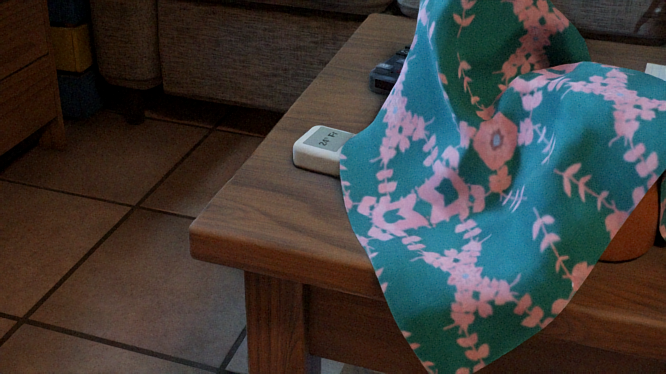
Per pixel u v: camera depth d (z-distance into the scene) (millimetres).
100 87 1856
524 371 593
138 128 1810
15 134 1557
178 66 1690
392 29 957
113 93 1914
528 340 582
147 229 1461
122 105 1913
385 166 623
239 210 609
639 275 545
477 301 526
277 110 1656
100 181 1606
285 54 1598
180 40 1665
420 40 622
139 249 1407
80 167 1654
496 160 580
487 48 604
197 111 1889
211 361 1168
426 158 606
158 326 1233
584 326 518
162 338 1210
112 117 1857
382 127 632
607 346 518
